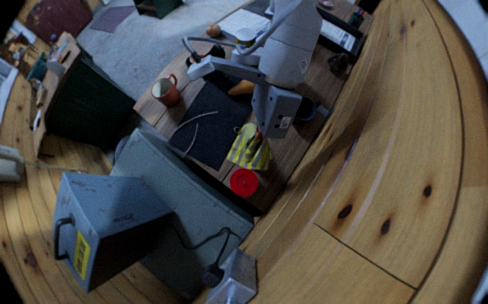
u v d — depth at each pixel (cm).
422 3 9.2
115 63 146.8
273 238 28.2
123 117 120.3
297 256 16.7
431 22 7.6
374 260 7.3
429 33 8.6
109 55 150.6
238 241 48.5
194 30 150.2
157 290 45.3
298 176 43.0
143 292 39.3
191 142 52.1
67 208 17.3
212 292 17.3
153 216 36.6
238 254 24.7
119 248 24.5
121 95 104.4
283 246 22.1
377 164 13.8
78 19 140.8
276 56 18.7
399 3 22.6
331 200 18.9
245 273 19.9
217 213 50.0
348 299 6.5
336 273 9.6
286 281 14.4
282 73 19.9
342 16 64.4
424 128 8.6
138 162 52.5
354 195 14.8
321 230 16.4
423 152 7.9
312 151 45.8
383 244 7.5
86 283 14.6
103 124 101.3
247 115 52.7
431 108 8.1
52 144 50.1
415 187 7.4
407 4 16.3
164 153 55.9
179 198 50.6
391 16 28.5
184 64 57.6
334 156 27.2
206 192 51.0
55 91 43.3
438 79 7.4
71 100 60.4
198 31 149.7
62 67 41.8
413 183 7.8
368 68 34.3
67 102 57.7
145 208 36.9
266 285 17.0
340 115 38.8
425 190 6.4
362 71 39.0
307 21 14.5
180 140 52.2
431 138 7.4
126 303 28.5
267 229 35.7
